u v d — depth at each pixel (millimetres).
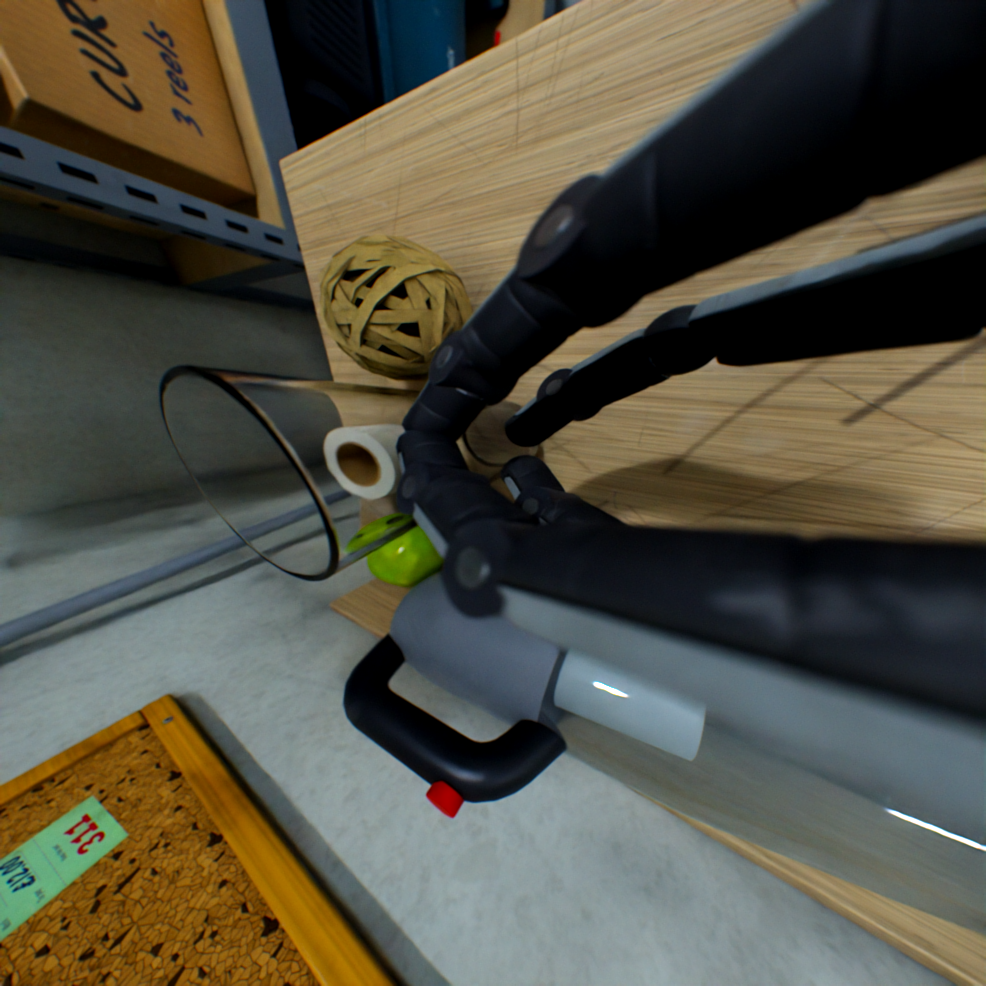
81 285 523
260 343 745
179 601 361
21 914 147
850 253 104
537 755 143
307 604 365
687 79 104
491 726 244
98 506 594
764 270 116
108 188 285
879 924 151
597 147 122
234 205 420
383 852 177
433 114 144
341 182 182
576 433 182
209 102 337
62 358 532
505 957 147
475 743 150
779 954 150
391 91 523
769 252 113
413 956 146
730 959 148
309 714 247
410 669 289
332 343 248
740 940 154
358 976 134
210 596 371
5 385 498
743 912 162
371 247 129
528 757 142
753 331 59
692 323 66
